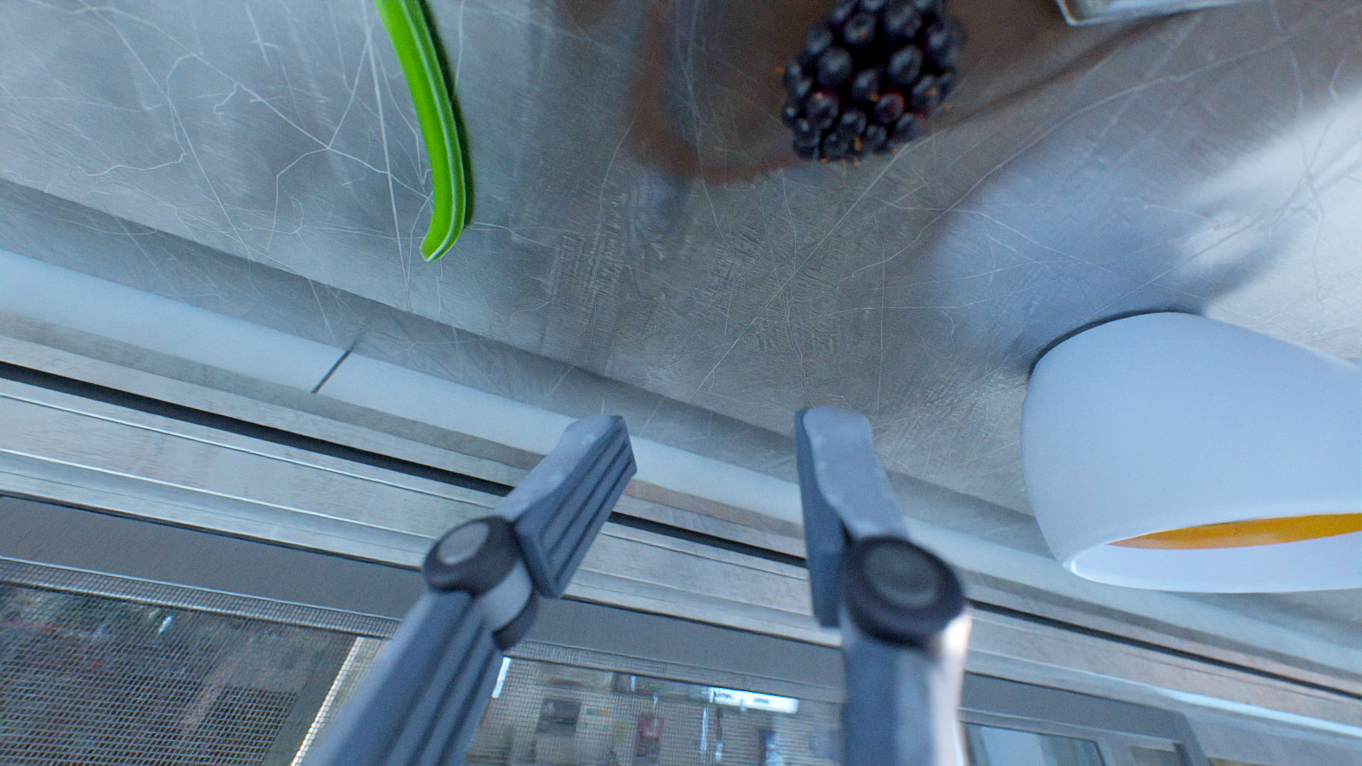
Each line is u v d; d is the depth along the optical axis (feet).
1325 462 0.217
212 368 0.621
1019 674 0.889
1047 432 0.335
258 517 0.524
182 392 0.483
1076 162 0.259
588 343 0.468
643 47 0.238
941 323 0.380
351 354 0.721
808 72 0.196
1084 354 0.341
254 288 0.599
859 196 0.294
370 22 0.245
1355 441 0.217
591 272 0.382
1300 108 0.225
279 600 0.525
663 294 0.393
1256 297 0.320
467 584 0.171
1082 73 0.224
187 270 0.584
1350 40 0.202
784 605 0.627
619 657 0.647
